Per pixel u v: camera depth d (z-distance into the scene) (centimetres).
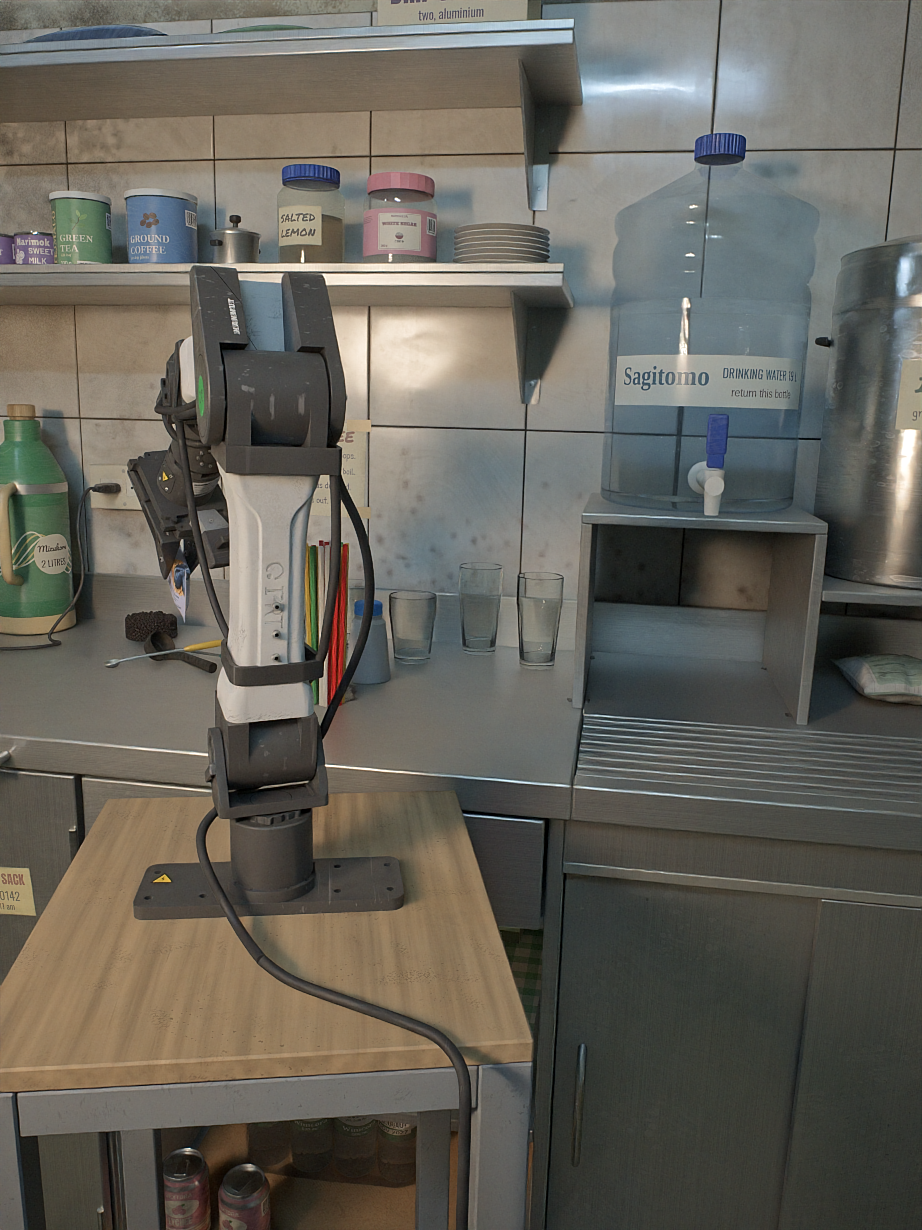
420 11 121.8
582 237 140.4
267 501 64.1
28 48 124.5
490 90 130.8
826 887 97.4
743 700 126.8
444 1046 55.9
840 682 136.7
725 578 146.8
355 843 82.8
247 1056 55.3
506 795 98.0
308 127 143.7
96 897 72.5
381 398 150.1
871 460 115.2
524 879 100.5
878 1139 102.3
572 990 107.2
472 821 100.1
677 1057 106.7
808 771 102.1
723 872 98.9
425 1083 57.2
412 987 62.3
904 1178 102.7
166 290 132.5
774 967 102.6
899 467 112.9
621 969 105.7
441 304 142.4
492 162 140.3
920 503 112.3
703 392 114.1
